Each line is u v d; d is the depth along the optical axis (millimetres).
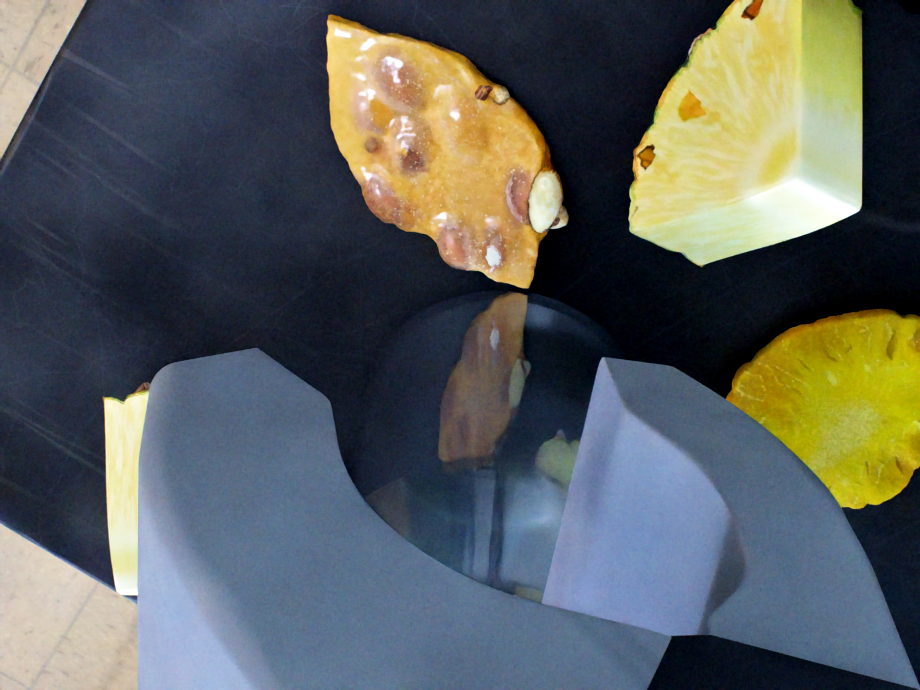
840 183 303
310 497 156
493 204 364
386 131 356
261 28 355
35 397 409
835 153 303
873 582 154
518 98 357
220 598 138
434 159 360
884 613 149
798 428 385
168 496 154
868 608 150
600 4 345
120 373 403
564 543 228
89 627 1332
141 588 168
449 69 349
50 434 415
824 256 369
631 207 341
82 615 1326
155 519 153
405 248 379
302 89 361
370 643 135
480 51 353
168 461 162
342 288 385
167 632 152
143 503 160
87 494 423
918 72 344
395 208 364
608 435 201
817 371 377
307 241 380
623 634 141
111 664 1351
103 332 398
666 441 182
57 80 365
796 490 171
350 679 130
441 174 362
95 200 380
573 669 135
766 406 383
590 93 355
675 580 181
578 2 345
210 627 137
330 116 358
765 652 139
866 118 351
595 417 215
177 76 362
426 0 348
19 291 394
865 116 351
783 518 164
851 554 159
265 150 369
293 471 161
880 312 368
